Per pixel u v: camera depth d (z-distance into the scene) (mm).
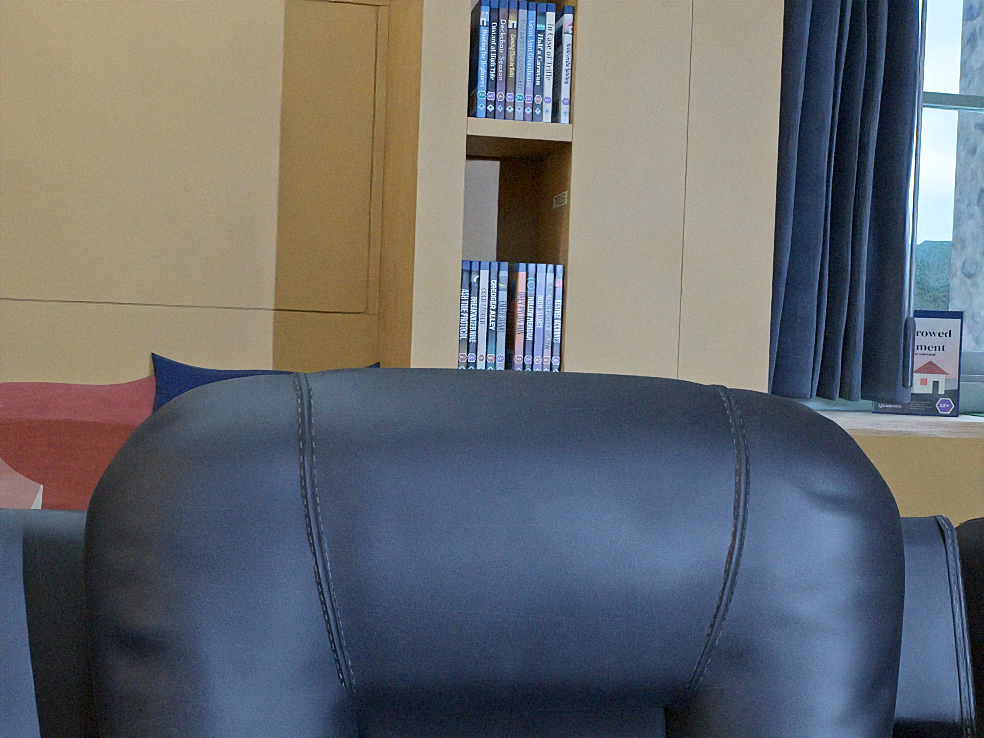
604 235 1795
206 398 854
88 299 2125
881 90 1903
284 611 813
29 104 2097
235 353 2175
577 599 850
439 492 840
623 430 881
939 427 1905
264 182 2174
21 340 2107
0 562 919
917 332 2034
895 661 912
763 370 1848
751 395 941
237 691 800
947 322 2021
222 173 2160
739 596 876
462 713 883
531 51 1782
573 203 1785
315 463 834
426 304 1750
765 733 869
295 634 815
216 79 2153
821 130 1892
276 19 2169
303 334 2196
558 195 1853
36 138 2100
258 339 2181
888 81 1937
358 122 2201
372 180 2213
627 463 871
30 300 2111
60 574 931
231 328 2172
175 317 2154
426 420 857
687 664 876
